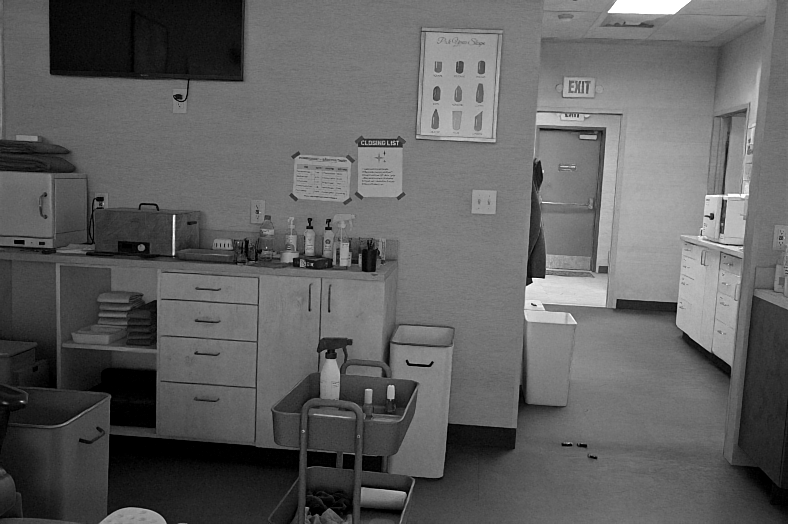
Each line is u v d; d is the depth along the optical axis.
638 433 4.129
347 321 3.288
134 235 3.477
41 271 3.955
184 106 3.780
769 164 3.547
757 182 3.583
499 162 3.666
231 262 3.378
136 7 3.681
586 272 11.364
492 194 3.682
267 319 3.322
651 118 7.988
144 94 3.798
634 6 6.230
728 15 6.414
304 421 1.833
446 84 3.641
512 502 3.175
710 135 7.950
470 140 3.653
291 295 3.299
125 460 3.440
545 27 7.267
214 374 3.378
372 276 3.230
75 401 2.482
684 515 3.124
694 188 8.025
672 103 7.951
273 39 3.706
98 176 3.868
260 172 3.785
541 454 3.747
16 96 3.863
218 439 3.411
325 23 3.673
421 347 3.300
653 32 7.277
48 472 2.158
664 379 5.307
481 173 3.680
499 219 3.697
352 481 2.259
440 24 3.621
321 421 1.846
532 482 3.395
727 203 5.688
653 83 7.947
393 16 3.638
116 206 3.877
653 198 8.077
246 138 3.773
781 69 3.496
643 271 8.171
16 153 3.664
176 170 3.825
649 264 8.157
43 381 3.749
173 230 3.457
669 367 5.665
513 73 3.614
